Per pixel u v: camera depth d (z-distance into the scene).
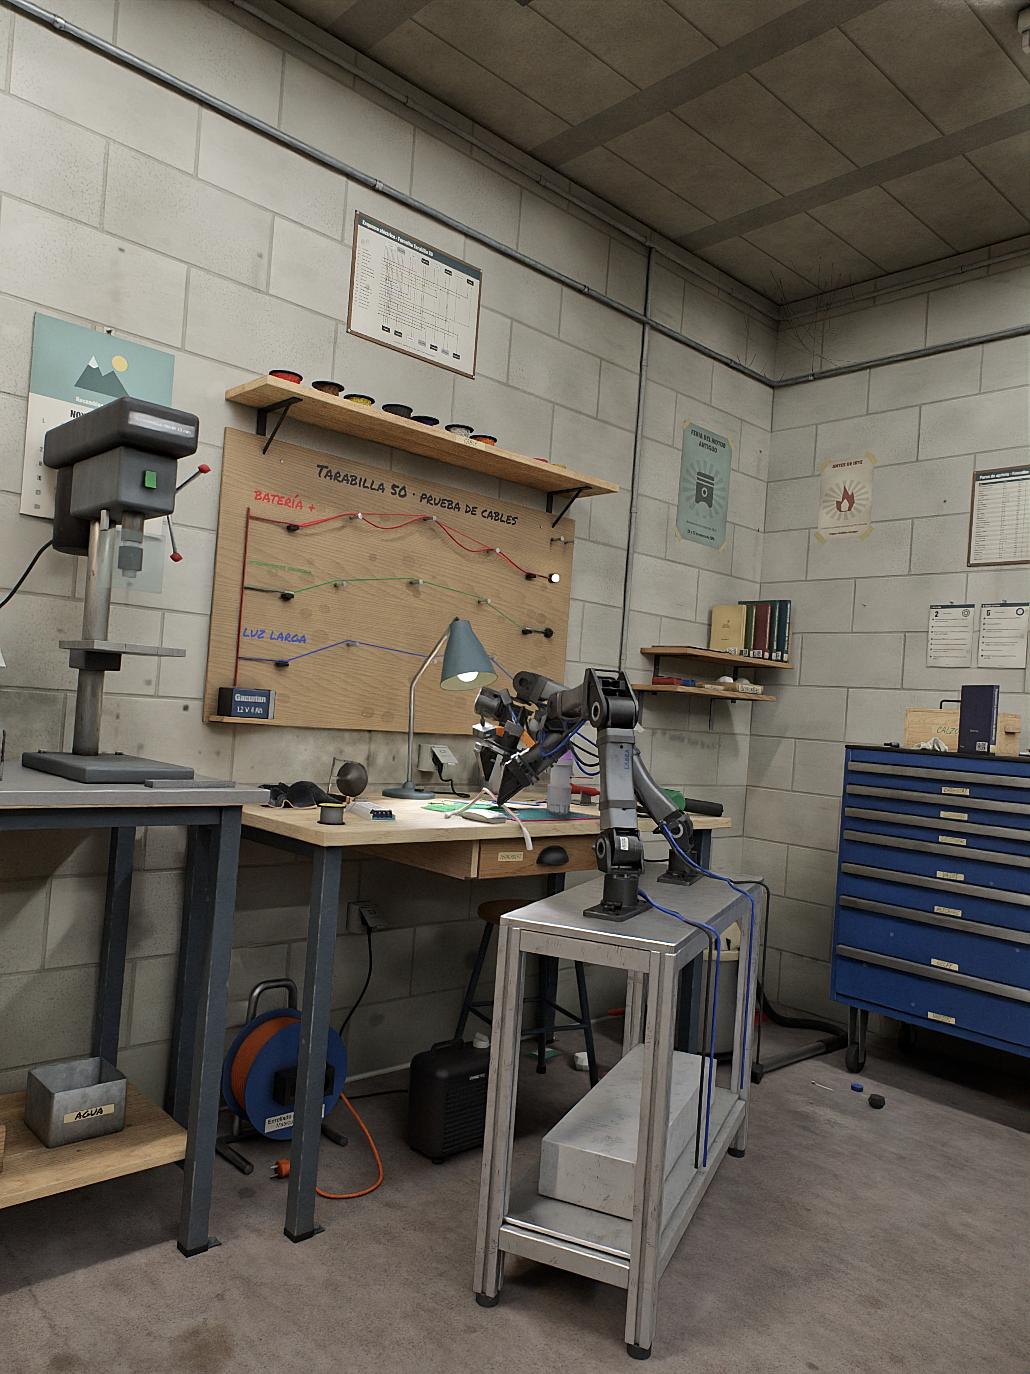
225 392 2.368
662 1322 1.715
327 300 2.548
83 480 1.931
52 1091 1.932
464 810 2.282
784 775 3.785
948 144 2.803
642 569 3.431
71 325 2.119
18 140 2.045
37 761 1.886
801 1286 1.858
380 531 2.655
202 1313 1.650
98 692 1.972
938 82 2.545
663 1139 1.619
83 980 2.193
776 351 3.936
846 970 3.024
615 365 3.299
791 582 3.817
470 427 2.698
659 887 2.162
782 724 3.806
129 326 2.210
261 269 2.420
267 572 2.433
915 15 2.318
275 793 2.226
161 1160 1.810
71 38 2.109
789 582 3.824
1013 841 2.698
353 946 2.674
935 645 3.389
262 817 2.010
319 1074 1.899
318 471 2.520
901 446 3.530
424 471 2.777
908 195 3.076
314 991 1.885
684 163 2.985
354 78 2.579
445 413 2.821
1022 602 3.198
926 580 3.432
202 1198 1.821
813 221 3.269
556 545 3.108
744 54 2.488
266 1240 1.880
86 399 2.145
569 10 2.378
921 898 2.871
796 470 3.834
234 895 1.841
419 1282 1.780
